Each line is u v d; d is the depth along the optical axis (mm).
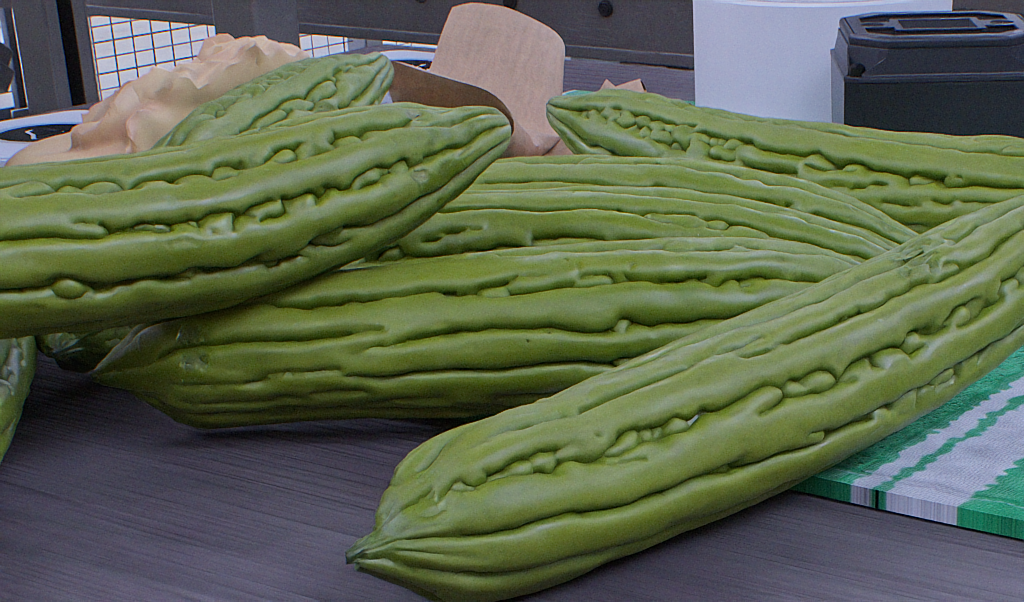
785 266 444
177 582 374
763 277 444
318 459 436
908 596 362
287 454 439
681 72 910
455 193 443
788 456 384
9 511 410
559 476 352
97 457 439
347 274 434
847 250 478
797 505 405
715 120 579
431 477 345
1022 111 648
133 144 552
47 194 396
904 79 642
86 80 2168
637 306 431
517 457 349
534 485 348
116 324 414
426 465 348
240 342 429
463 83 634
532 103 725
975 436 428
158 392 435
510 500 345
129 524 402
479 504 342
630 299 431
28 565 383
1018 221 418
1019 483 401
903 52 641
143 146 554
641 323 434
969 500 393
